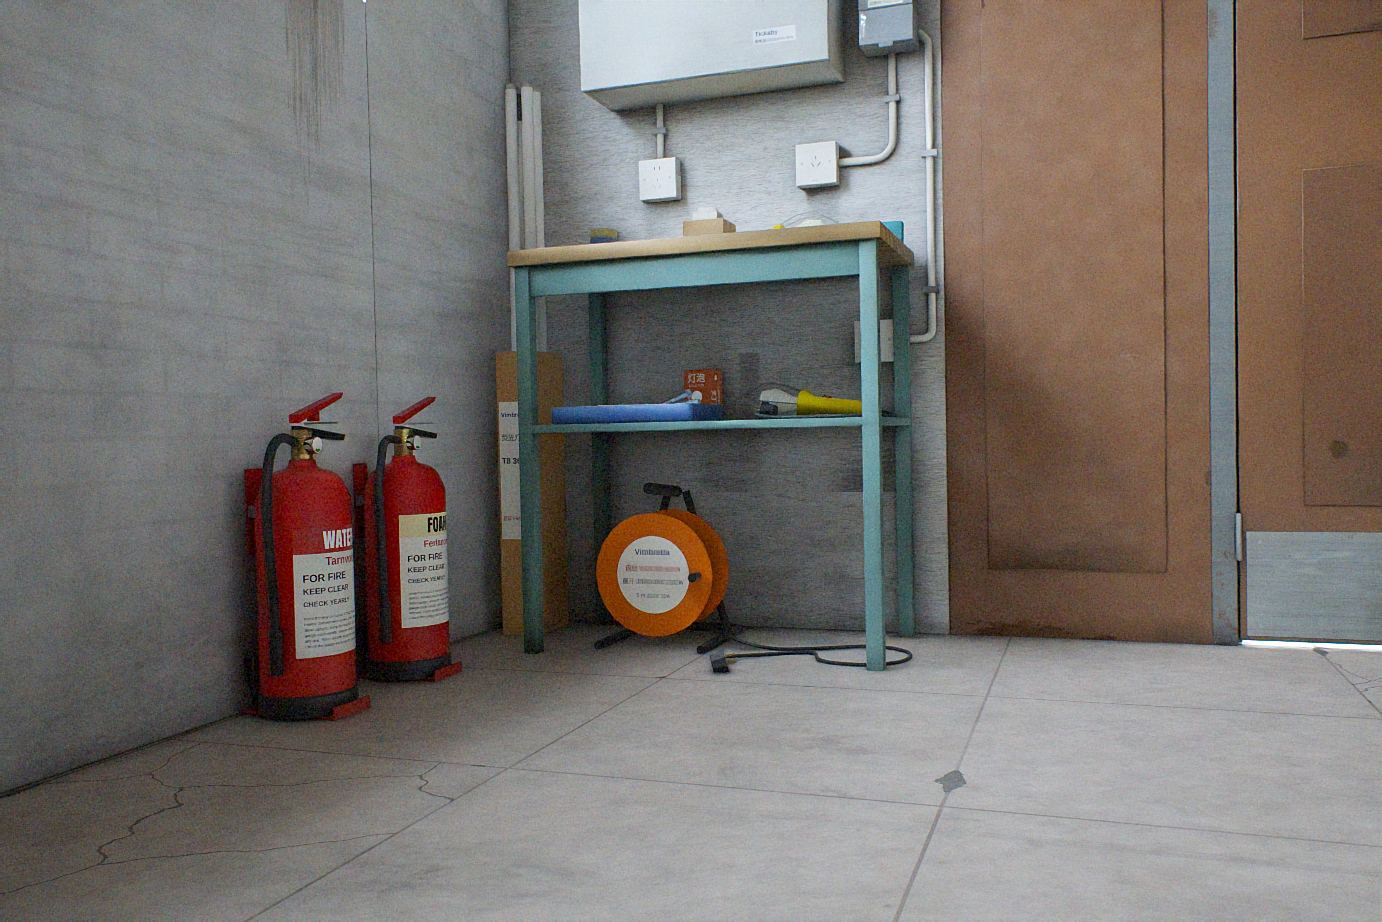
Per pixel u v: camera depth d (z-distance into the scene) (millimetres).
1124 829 1208
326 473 1787
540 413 2487
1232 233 2166
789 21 2270
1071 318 2263
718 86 2412
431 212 2345
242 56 1832
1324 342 2117
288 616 1741
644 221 2565
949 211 2340
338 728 1702
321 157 2015
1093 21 2233
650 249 2134
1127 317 2229
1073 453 2270
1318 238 2115
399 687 1975
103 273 1571
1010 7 2284
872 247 2005
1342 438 2112
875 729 1630
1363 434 2101
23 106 1459
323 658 1758
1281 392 2147
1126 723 1637
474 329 2502
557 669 2098
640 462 2586
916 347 2371
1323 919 983
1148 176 2208
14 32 1448
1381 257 2083
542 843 1201
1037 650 2184
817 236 2027
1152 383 2218
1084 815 1254
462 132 2464
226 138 1796
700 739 1596
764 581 2497
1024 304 2292
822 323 2436
